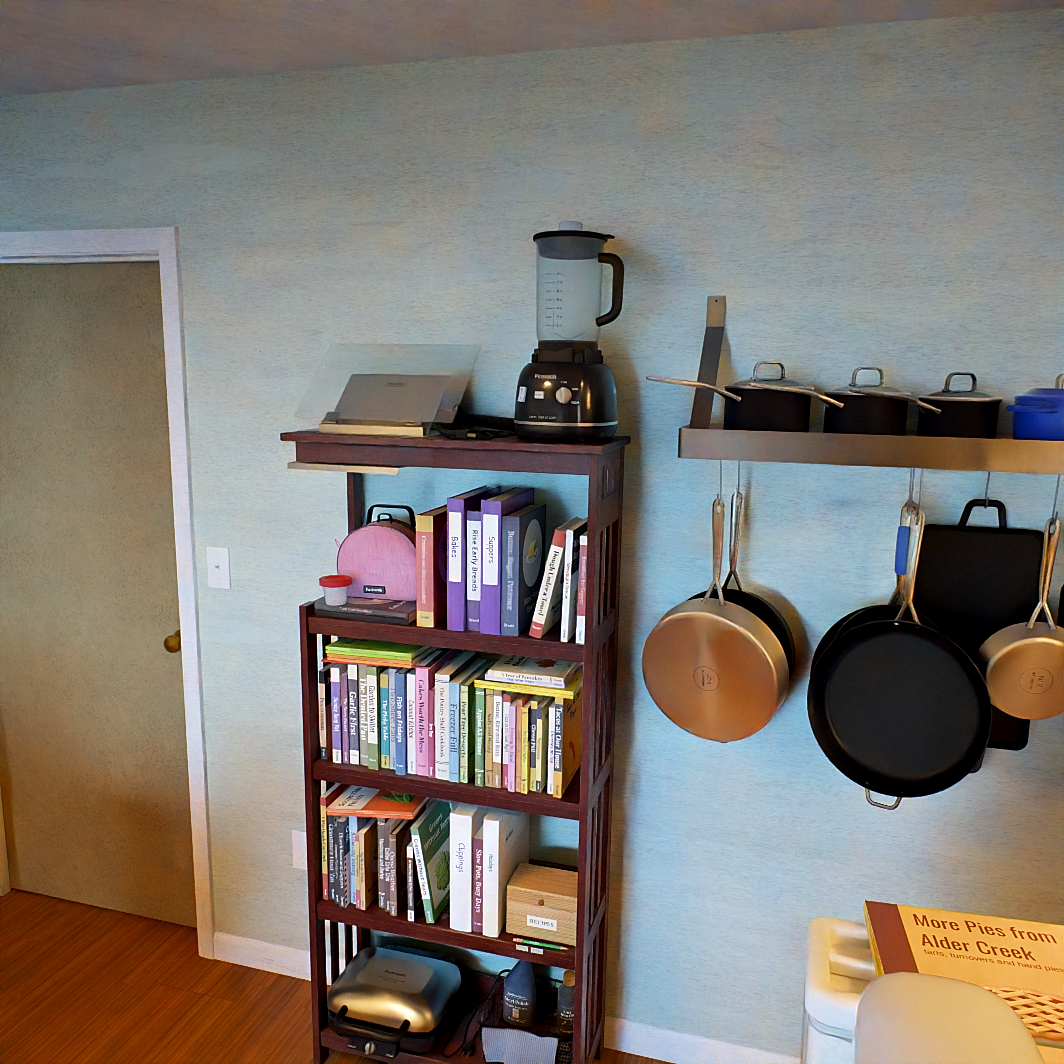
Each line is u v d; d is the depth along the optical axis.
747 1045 2.242
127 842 2.814
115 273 2.476
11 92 2.346
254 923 2.618
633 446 2.068
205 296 2.314
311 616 2.050
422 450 1.897
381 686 2.064
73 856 2.888
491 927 2.059
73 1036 2.349
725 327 1.966
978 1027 0.618
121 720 2.738
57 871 2.919
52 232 2.392
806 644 2.033
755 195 1.904
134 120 2.285
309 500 2.329
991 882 2.008
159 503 2.564
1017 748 1.887
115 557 2.640
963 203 1.798
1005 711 1.731
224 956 2.654
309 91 2.142
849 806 2.068
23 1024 2.388
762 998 2.210
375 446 1.926
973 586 1.890
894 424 1.756
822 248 1.884
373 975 2.262
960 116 1.774
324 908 2.174
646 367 2.029
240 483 2.379
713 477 2.028
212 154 2.241
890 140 1.815
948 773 1.730
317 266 2.212
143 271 2.450
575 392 1.810
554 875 2.103
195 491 2.423
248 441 2.351
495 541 1.896
